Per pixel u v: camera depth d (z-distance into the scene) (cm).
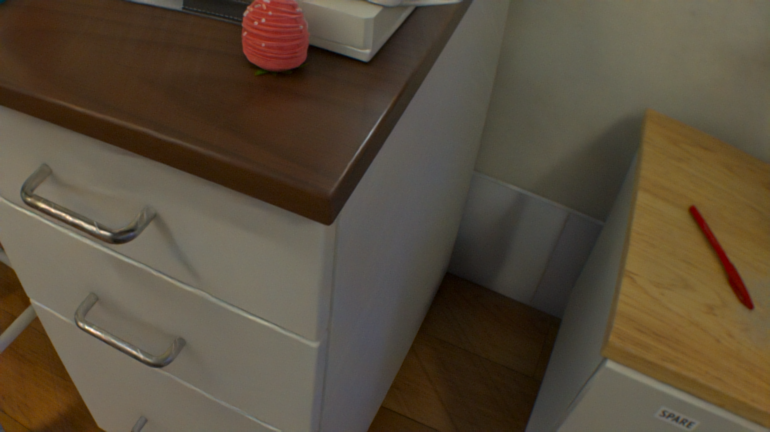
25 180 50.9
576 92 80.1
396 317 75.4
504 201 99.9
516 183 97.1
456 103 60.2
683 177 63.3
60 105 37.0
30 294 69.7
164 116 35.3
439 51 40.6
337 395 59.4
